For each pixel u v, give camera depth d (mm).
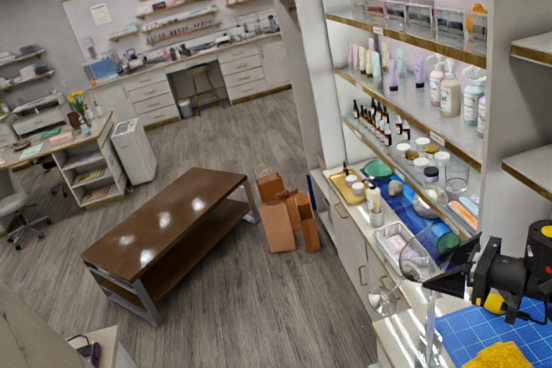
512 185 946
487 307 994
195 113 5997
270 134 4650
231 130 5040
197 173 3189
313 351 2051
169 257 2773
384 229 1645
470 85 1053
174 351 2241
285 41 2290
